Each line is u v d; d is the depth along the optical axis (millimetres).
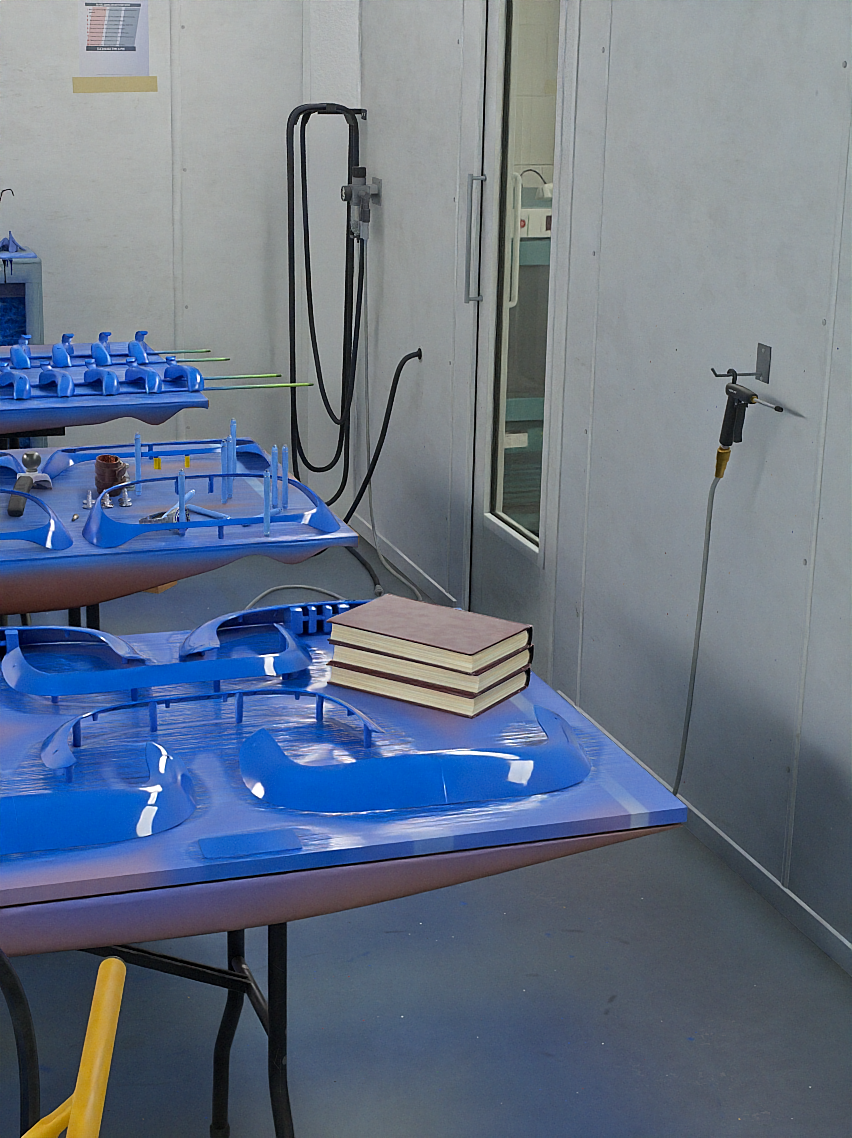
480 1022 3305
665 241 4014
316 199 6113
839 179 3343
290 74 5998
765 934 3640
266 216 6099
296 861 2151
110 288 6004
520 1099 3078
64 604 3283
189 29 5862
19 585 3234
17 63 5730
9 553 3253
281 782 2288
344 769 2287
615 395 4307
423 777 2293
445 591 5497
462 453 5292
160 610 5443
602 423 4386
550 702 2627
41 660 2743
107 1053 1481
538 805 2294
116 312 6031
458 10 5072
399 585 5722
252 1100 3057
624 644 4359
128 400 4470
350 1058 3185
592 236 4363
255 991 2638
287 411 6300
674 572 4087
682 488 4022
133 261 6004
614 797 2321
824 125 3386
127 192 5939
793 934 3642
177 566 3314
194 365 6158
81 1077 1444
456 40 5103
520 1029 3286
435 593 5566
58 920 2081
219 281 6108
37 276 5627
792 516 3594
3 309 5676
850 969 3492
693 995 3411
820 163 3408
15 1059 3157
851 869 3483
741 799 3871
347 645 2641
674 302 3995
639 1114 3044
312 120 6051
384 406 5933
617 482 4331
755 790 3812
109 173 5906
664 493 4106
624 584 4335
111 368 4837
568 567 4637
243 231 6088
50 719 2525
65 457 3725
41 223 5882
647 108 4048
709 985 3447
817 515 3502
